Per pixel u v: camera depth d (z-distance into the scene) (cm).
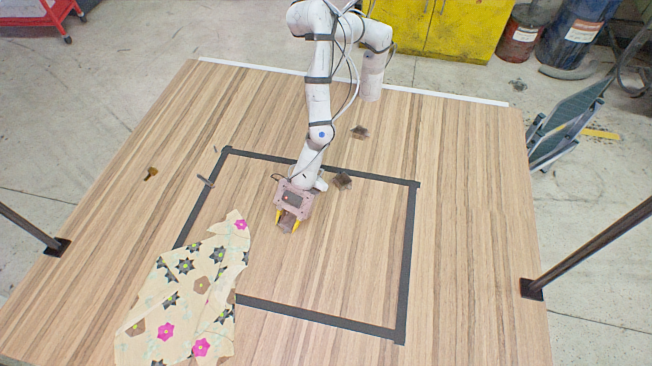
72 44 315.7
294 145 137.3
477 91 279.0
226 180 127.7
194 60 168.4
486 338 96.8
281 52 308.5
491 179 127.9
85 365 92.9
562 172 232.7
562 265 88.6
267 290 104.5
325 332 97.7
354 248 112.3
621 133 252.9
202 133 141.0
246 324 99.0
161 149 136.2
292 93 154.8
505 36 290.1
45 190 224.5
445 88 281.0
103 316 100.2
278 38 320.7
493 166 131.4
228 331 97.0
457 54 291.3
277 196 111.8
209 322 98.6
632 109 267.3
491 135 140.4
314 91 99.8
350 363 93.3
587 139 249.6
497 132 141.3
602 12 252.4
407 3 267.7
